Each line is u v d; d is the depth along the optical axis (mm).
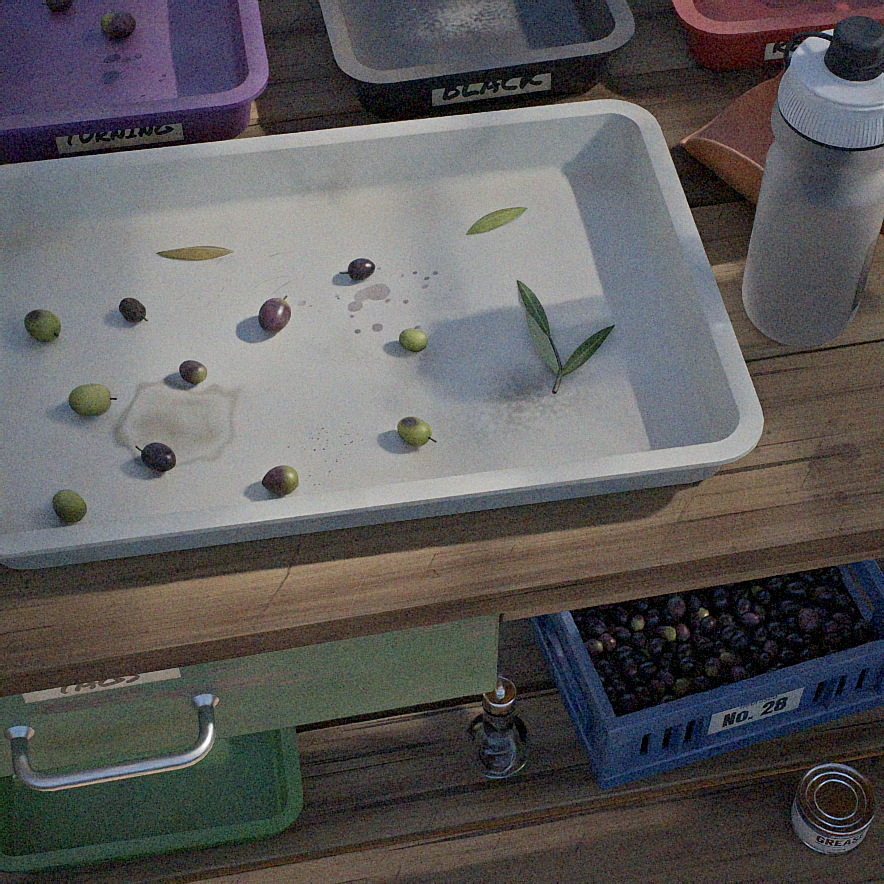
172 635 943
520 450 1018
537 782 1571
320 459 1014
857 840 1513
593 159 1168
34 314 1062
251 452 1018
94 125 1154
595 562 972
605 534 985
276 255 1120
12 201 1119
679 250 1068
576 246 1124
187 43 1256
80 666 939
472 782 1571
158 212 1141
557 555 976
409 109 1199
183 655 951
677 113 1212
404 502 944
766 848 1530
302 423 1031
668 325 1079
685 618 1624
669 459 961
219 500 996
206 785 1566
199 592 961
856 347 1073
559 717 1613
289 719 1065
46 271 1111
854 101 917
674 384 1050
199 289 1101
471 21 1270
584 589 979
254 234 1132
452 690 1076
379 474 1007
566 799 1560
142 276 1108
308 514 938
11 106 1213
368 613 955
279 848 1531
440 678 1062
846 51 915
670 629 1583
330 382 1052
